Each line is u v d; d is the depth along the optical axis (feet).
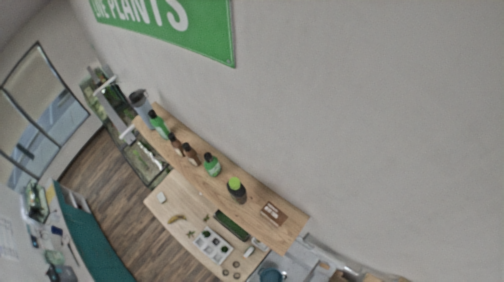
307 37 0.674
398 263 1.578
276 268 4.862
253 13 0.730
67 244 3.511
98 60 6.936
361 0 0.413
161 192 4.812
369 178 1.038
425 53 0.380
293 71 0.869
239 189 1.985
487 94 0.239
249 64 1.029
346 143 0.981
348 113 0.828
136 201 7.524
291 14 0.629
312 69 0.786
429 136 0.561
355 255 2.387
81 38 5.354
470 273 0.584
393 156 0.789
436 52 0.344
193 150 2.392
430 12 0.268
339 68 0.688
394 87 0.564
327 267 3.905
